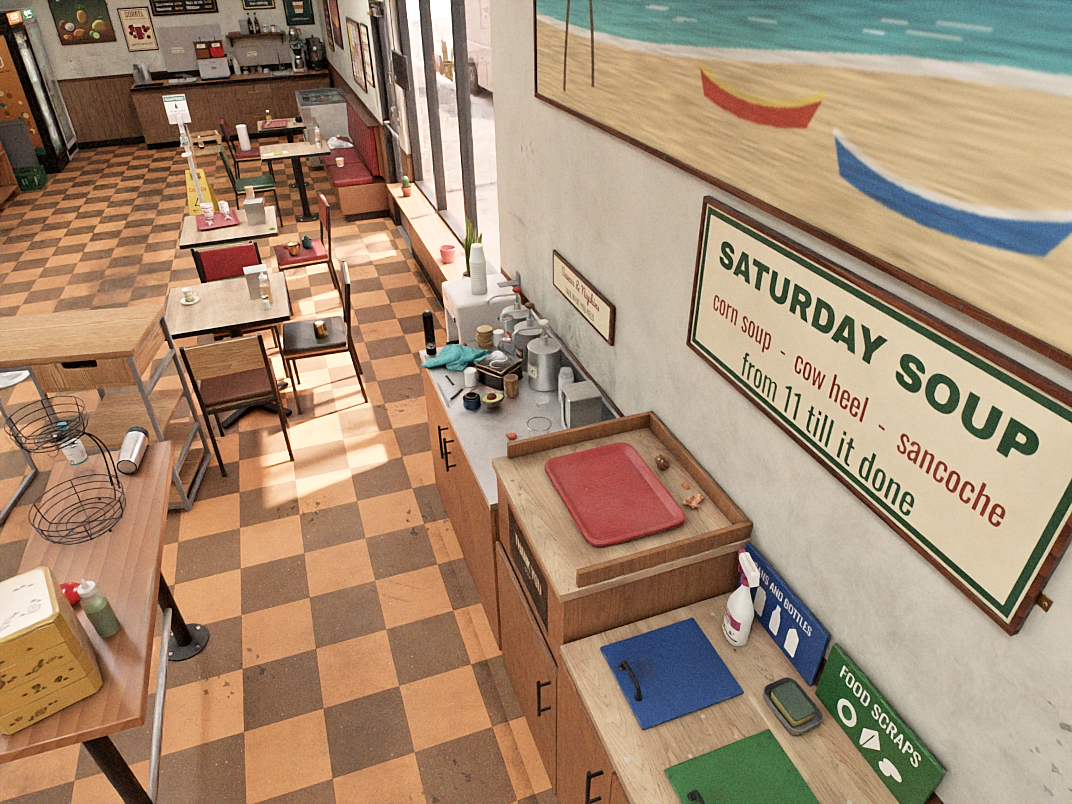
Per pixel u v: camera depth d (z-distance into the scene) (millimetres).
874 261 1293
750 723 1694
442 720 2708
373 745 2623
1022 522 1112
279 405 3908
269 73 10888
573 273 2778
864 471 1442
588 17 2201
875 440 1394
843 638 1639
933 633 1362
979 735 1297
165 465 2537
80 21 9917
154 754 2326
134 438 2546
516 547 2239
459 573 3345
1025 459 1086
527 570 2155
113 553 2167
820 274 1448
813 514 1656
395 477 3951
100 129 10730
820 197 1402
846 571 1581
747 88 1544
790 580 1802
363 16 6700
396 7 5304
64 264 6726
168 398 3779
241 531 3597
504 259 3732
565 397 2725
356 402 4599
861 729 1602
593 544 1903
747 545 1927
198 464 3979
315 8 10875
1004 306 1069
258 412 4515
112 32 10122
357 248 6924
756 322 1696
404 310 5738
